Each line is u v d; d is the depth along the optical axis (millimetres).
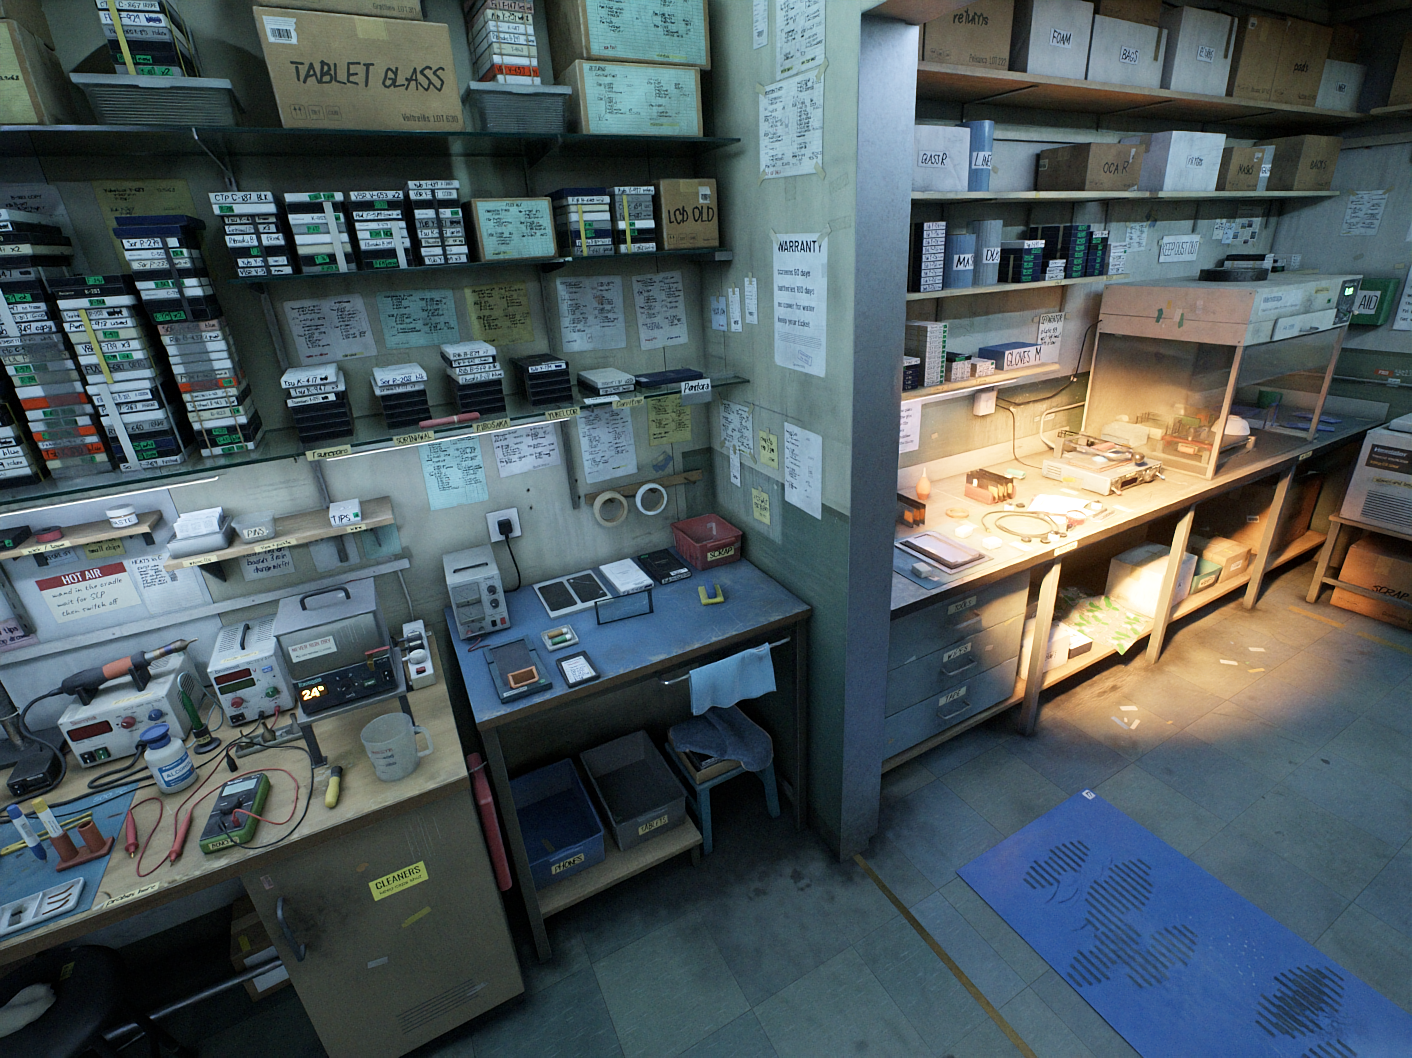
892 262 1322
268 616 1569
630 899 1840
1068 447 2821
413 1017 1408
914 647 1938
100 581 1410
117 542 1402
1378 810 1982
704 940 1720
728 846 1992
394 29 1152
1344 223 3045
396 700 1496
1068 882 1815
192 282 1171
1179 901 1745
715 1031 1514
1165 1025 1473
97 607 1422
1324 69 2642
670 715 2332
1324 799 2032
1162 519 3642
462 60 1435
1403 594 2822
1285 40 2402
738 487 1955
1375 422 3067
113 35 1008
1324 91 2686
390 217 1291
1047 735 2360
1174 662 2713
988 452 2715
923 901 1792
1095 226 2612
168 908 1697
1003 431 2729
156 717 1338
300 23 1087
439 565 1766
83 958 1251
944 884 1836
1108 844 1921
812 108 1288
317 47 1107
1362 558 2916
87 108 1180
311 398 1306
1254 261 2966
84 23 1143
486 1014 1570
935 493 2480
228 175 1297
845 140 1231
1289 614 2997
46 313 1101
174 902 1699
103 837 1159
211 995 1509
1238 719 2381
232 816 1151
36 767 1281
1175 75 2163
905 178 1305
